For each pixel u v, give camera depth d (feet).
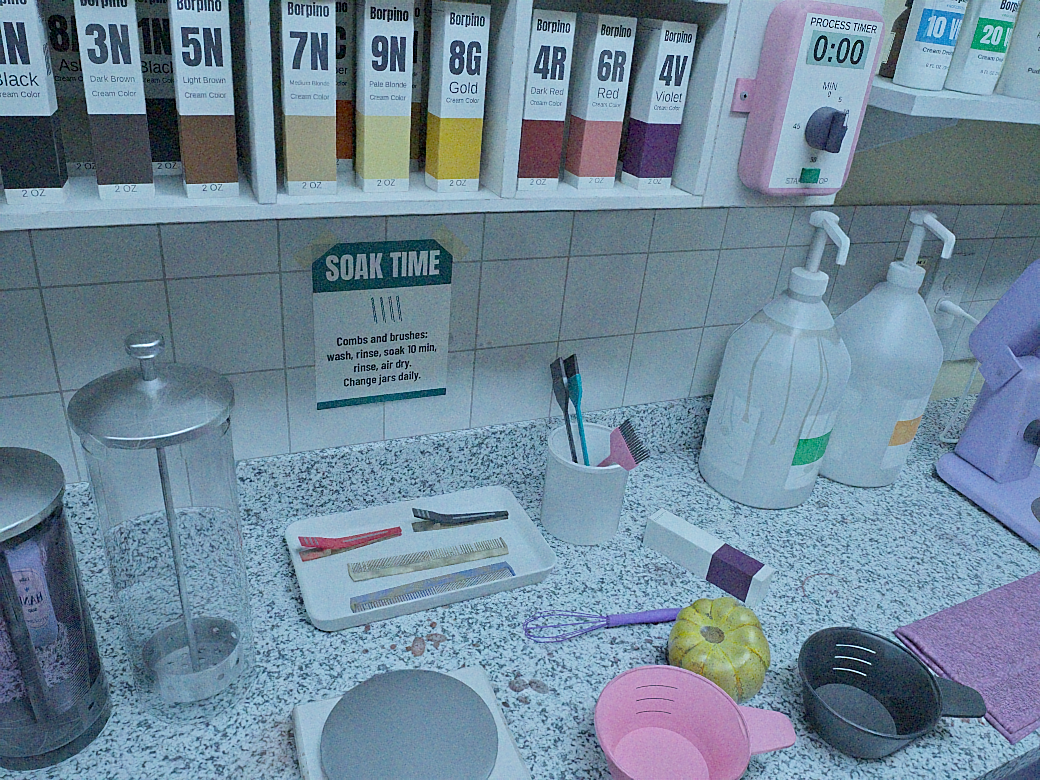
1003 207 3.821
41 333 2.322
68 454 2.530
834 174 2.401
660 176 2.392
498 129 2.096
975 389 4.526
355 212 1.998
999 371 3.367
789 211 3.272
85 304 2.336
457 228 2.712
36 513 1.647
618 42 2.147
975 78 2.720
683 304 3.279
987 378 3.426
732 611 2.282
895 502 3.417
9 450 1.807
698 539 2.862
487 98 2.142
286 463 2.837
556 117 2.165
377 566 2.733
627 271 3.085
